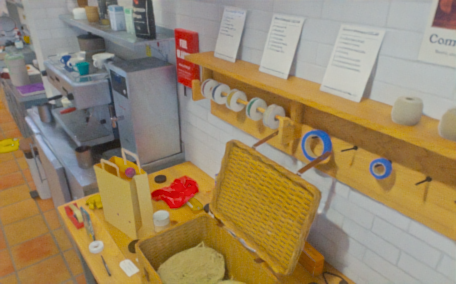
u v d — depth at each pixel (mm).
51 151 2297
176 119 2065
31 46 4307
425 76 920
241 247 1219
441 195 960
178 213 1708
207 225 1408
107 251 1476
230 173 1329
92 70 2164
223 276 1308
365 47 1011
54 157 2225
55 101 2869
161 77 1893
